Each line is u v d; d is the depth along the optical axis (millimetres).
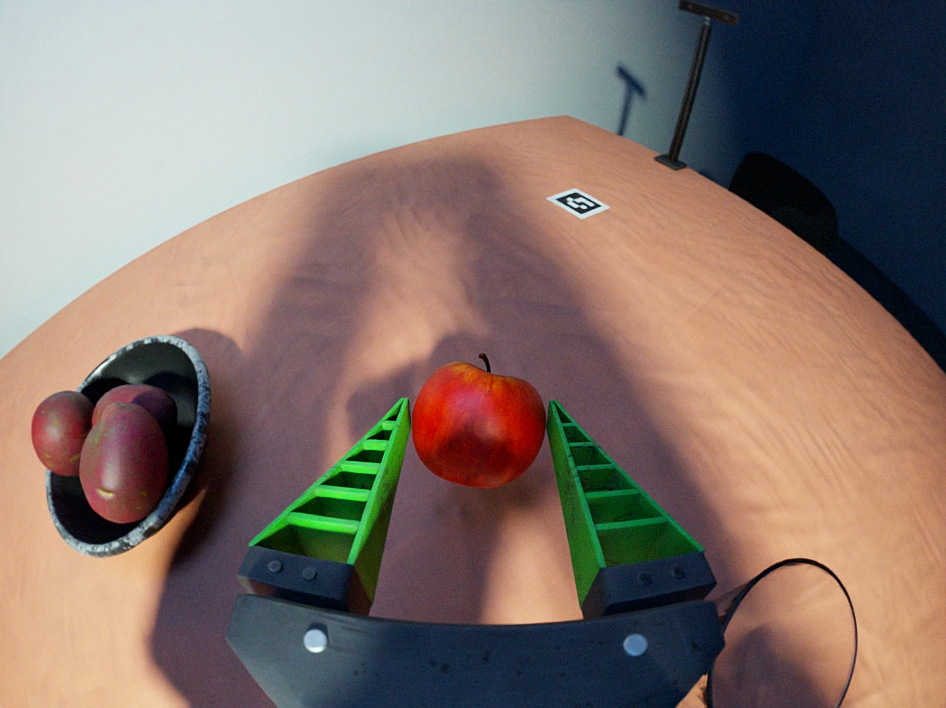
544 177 602
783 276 460
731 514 241
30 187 282
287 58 497
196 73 406
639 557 112
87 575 164
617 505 120
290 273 423
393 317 375
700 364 343
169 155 470
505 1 637
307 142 647
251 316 374
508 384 171
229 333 357
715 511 244
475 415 160
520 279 417
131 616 157
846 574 182
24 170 256
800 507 235
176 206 541
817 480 249
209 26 361
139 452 162
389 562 225
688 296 411
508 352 349
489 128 782
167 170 485
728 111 1636
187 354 260
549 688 53
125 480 150
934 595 124
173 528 217
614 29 850
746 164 1104
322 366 333
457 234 474
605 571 88
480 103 828
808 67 1890
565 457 141
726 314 394
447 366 183
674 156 684
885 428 276
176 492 184
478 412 160
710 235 514
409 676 56
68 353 326
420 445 171
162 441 186
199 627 170
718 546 225
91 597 153
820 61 1748
